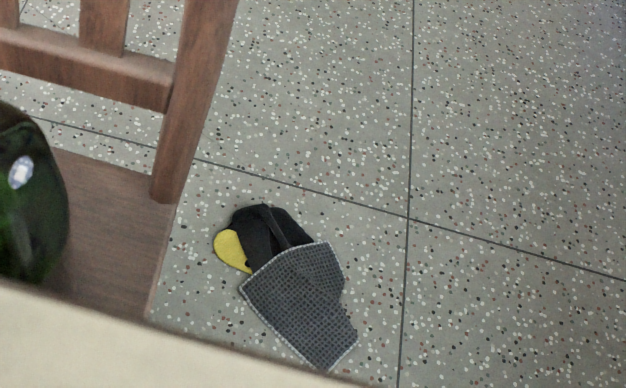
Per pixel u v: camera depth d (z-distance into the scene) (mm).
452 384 852
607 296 922
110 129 1029
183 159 413
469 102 1090
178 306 893
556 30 1191
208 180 991
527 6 1220
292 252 923
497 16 1200
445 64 1131
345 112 1066
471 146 1044
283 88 1084
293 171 1005
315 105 1070
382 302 906
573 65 1148
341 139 1038
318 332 874
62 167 484
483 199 995
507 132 1063
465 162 1028
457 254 947
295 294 899
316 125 1050
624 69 1151
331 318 867
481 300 912
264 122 1048
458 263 939
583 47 1173
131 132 1028
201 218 959
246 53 1119
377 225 965
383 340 879
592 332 894
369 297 909
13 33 364
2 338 109
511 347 879
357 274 925
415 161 1024
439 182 1007
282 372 108
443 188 1002
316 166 1011
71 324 111
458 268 935
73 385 106
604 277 937
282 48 1128
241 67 1102
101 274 445
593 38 1187
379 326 888
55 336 110
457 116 1074
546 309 909
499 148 1045
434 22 1182
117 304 435
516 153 1042
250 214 935
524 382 855
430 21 1182
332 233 955
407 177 1009
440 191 999
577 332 893
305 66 1110
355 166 1014
